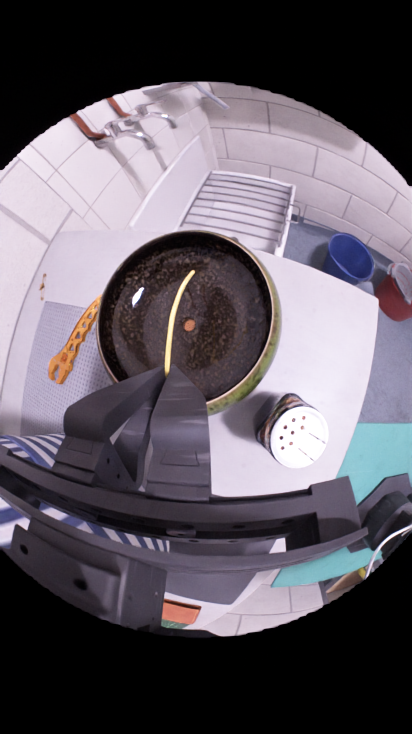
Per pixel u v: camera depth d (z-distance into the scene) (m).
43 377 0.287
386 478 0.267
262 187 0.704
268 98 0.286
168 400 0.085
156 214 0.614
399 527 0.151
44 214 0.280
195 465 0.064
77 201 0.336
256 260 0.177
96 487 0.060
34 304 0.318
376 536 0.188
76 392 0.269
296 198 0.915
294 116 0.357
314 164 0.617
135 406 0.098
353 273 1.002
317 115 0.266
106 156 0.321
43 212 0.274
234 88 0.264
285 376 0.224
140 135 0.261
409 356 0.903
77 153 0.245
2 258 0.235
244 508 0.051
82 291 0.292
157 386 0.127
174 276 0.242
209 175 0.760
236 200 0.927
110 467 0.073
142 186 0.500
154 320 0.241
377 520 0.216
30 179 0.192
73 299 0.295
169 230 0.730
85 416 0.072
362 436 0.305
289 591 0.456
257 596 0.446
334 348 0.216
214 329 0.228
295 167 0.697
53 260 0.323
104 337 0.218
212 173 0.759
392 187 0.398
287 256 1.141
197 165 0.682
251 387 0.174
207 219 0.972
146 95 0.215
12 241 0.240
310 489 0.053
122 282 0.229
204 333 0.229
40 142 0.129
